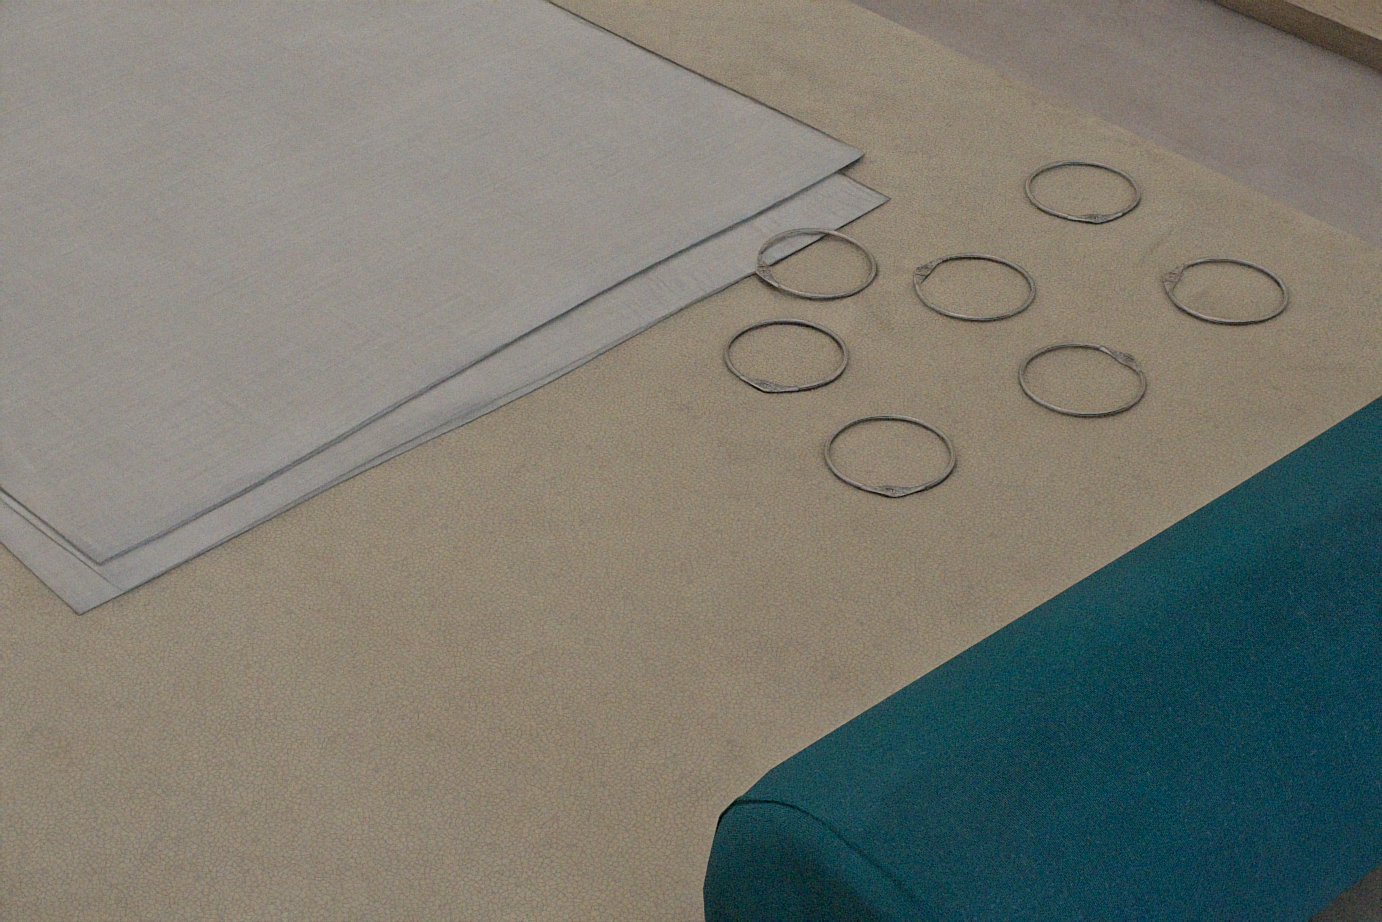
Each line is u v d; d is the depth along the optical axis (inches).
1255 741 32.09
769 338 46.23
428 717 38.44
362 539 41.71
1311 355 45.90
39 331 45.87
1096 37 106.78
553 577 40.99
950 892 29.74
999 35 106.88
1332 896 33.72
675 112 52.16
